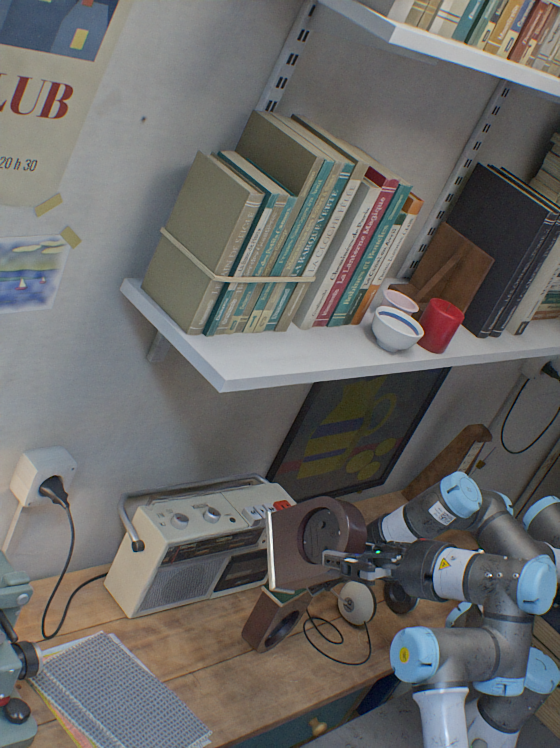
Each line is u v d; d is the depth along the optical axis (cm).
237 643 163.0
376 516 212.4
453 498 137.9
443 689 109.4
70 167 112.3
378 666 172.3
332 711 172.6
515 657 116.0
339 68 130.3
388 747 162.2
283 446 181.3
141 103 113.1
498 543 140.8
